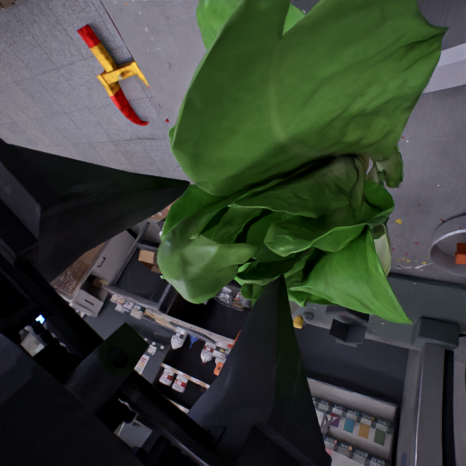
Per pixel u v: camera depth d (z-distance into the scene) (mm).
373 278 105
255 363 98
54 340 83
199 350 2571
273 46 66
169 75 321
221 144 92
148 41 290
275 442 73
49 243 84
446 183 295
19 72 1776
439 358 520
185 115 70
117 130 1933
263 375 88
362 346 2189
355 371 2096
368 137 119
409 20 74
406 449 1464
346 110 100
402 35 77
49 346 76
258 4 52
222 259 123
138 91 1545
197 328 2154
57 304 80
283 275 142
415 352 1782
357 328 717
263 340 105
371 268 105
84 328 80
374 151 140
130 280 3379
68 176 78
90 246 111
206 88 68
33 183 68
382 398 1924
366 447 1774
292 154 124
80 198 78
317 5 59
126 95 1605
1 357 52
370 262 105
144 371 2629
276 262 179
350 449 1762
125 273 3472
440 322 541
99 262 3138
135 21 274
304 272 179
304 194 133
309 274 163
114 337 69
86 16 1239
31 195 66
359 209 155
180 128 73
